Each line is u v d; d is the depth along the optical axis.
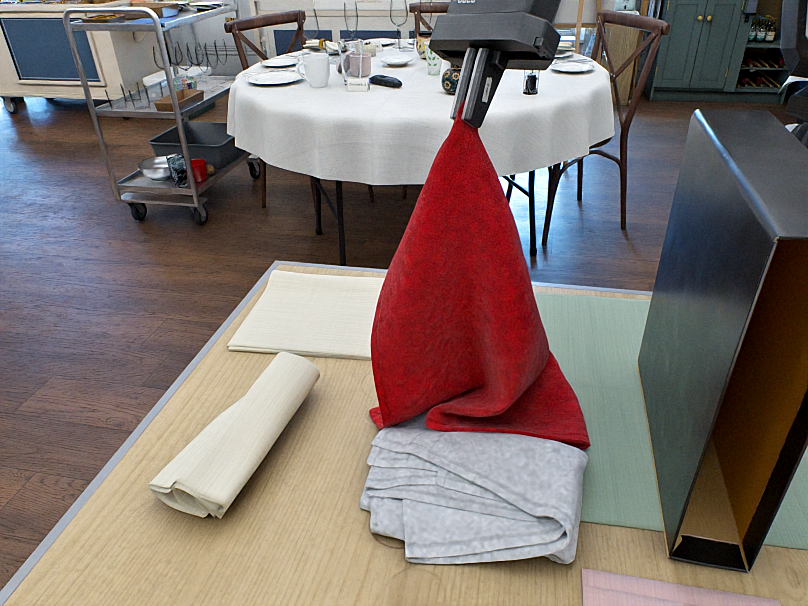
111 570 0.553
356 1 3.276
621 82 4.599
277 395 0.677
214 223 3.021
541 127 1.877
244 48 3.167
